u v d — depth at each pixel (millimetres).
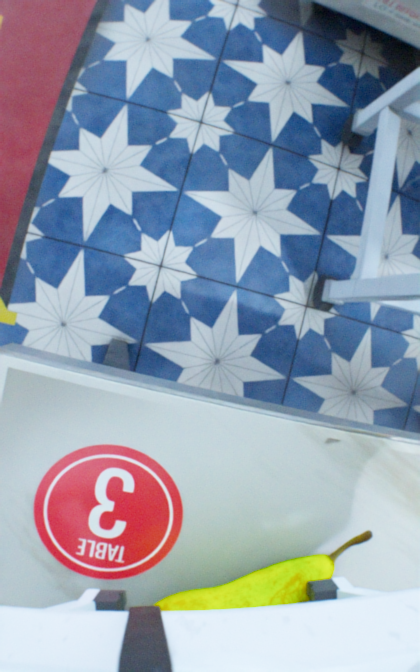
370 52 967
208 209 921
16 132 832
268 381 967
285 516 196
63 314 880
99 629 110
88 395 177
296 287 966
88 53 851
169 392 184
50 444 176
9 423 172
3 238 843
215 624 114
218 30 898
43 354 185
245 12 906
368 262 773
